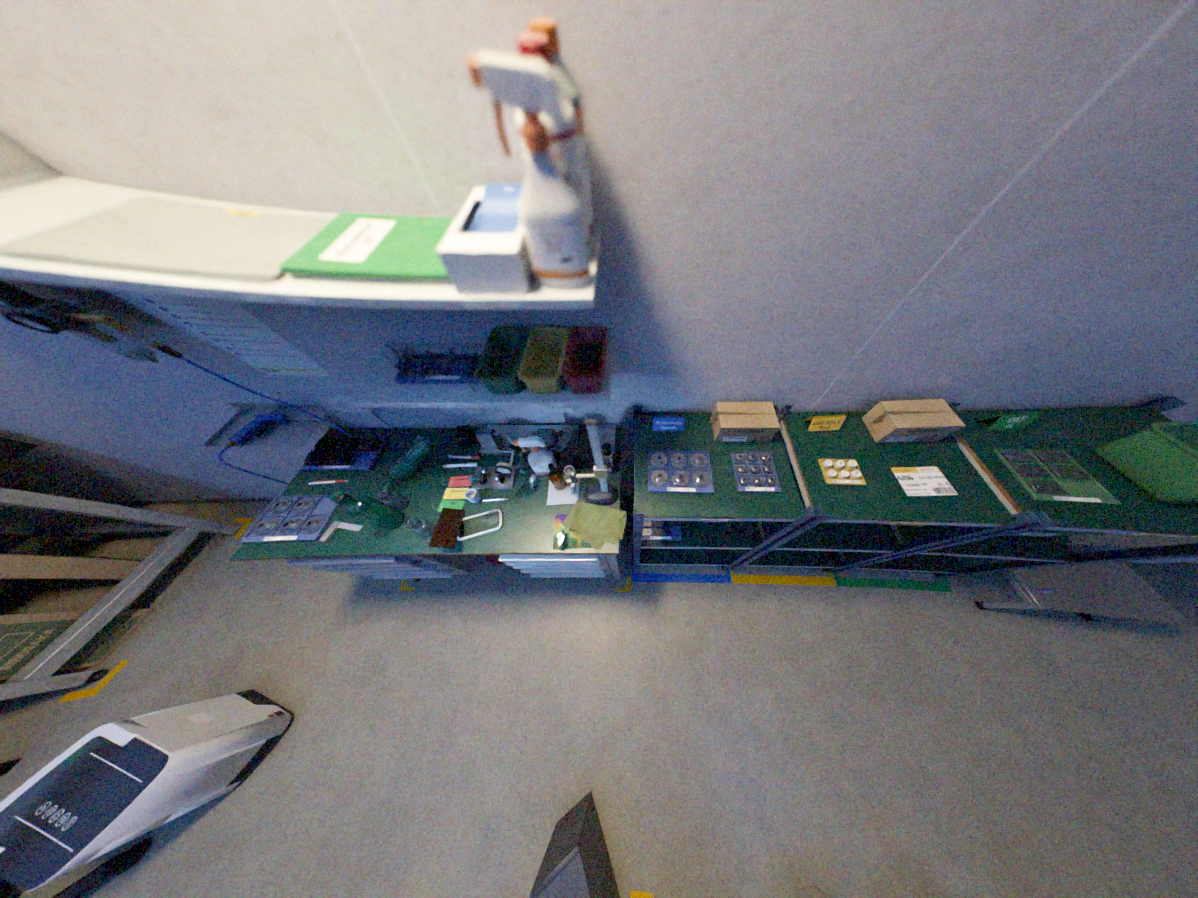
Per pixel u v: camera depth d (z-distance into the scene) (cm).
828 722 145.2
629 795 134.1
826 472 105.4
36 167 65.7
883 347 94.7
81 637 159.5
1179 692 156.4
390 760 142.4
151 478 179.1
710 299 80.9
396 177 61.3
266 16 49.5
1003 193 64.5
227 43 51.9
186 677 162.8
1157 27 52.3
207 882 132.3
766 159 58.0
